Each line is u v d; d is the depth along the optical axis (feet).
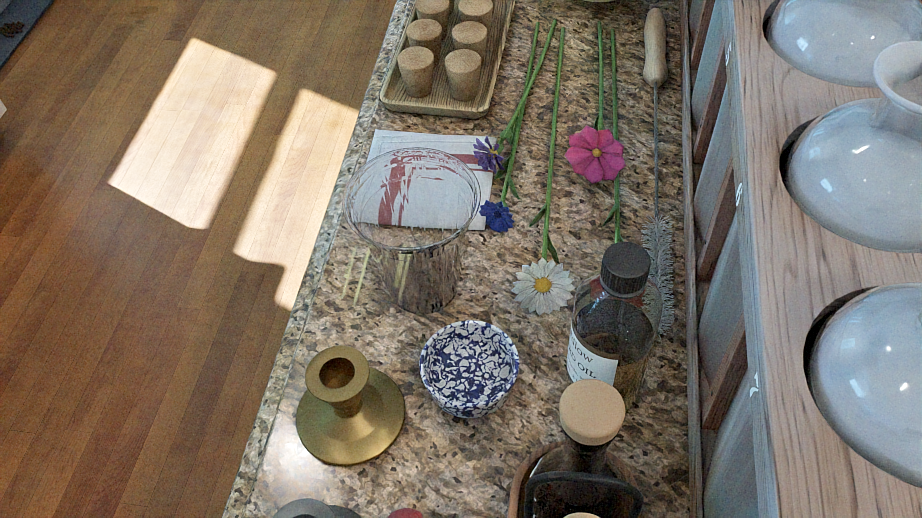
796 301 1.286
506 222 2.214
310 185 6.531
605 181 2.337
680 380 1.928
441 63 2.672
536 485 1.319
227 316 5.769
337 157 6.715
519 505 1.735
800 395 1.184
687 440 1.833
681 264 2.140
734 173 1.597
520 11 2.861
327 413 1.865
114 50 7.760
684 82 2.515
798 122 1.536
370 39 7.680
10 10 8.233
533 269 1.999
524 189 2.333
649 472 1.790
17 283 6.045
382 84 2.664
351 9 7.993
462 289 2.123
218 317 5.768
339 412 1.842
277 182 6.569
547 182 2.295
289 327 2.115
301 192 6.487
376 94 2.651
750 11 1.755
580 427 1.316
